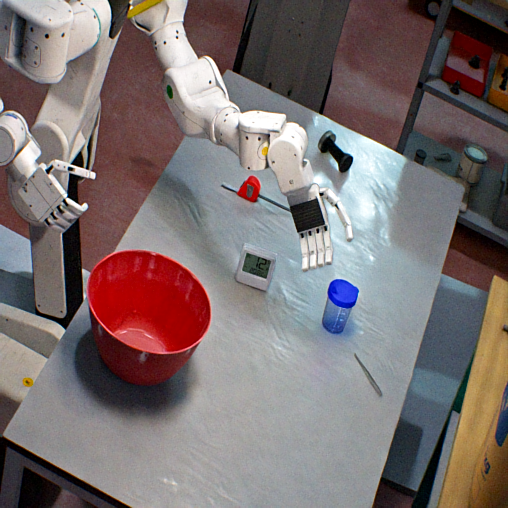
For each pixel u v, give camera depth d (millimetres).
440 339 4565
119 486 2658
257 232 3354
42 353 3474
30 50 2839
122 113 5007
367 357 3140
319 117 3799
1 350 3440
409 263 3440
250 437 2856
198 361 2974
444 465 3417
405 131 4811
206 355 2994
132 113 5025
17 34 2870
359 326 3211
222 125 3064
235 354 3023
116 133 4909
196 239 3268
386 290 3336
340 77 5623
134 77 5196
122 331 2961
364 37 5922
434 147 5173
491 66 4934
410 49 5967
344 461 2882
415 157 4966
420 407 4298
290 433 2897
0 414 3397
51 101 3141
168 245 3223
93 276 2853
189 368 2950
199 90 3175
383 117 5498
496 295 3351
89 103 3154
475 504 2752
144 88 5162
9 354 3439
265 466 2809
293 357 3070
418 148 5135
